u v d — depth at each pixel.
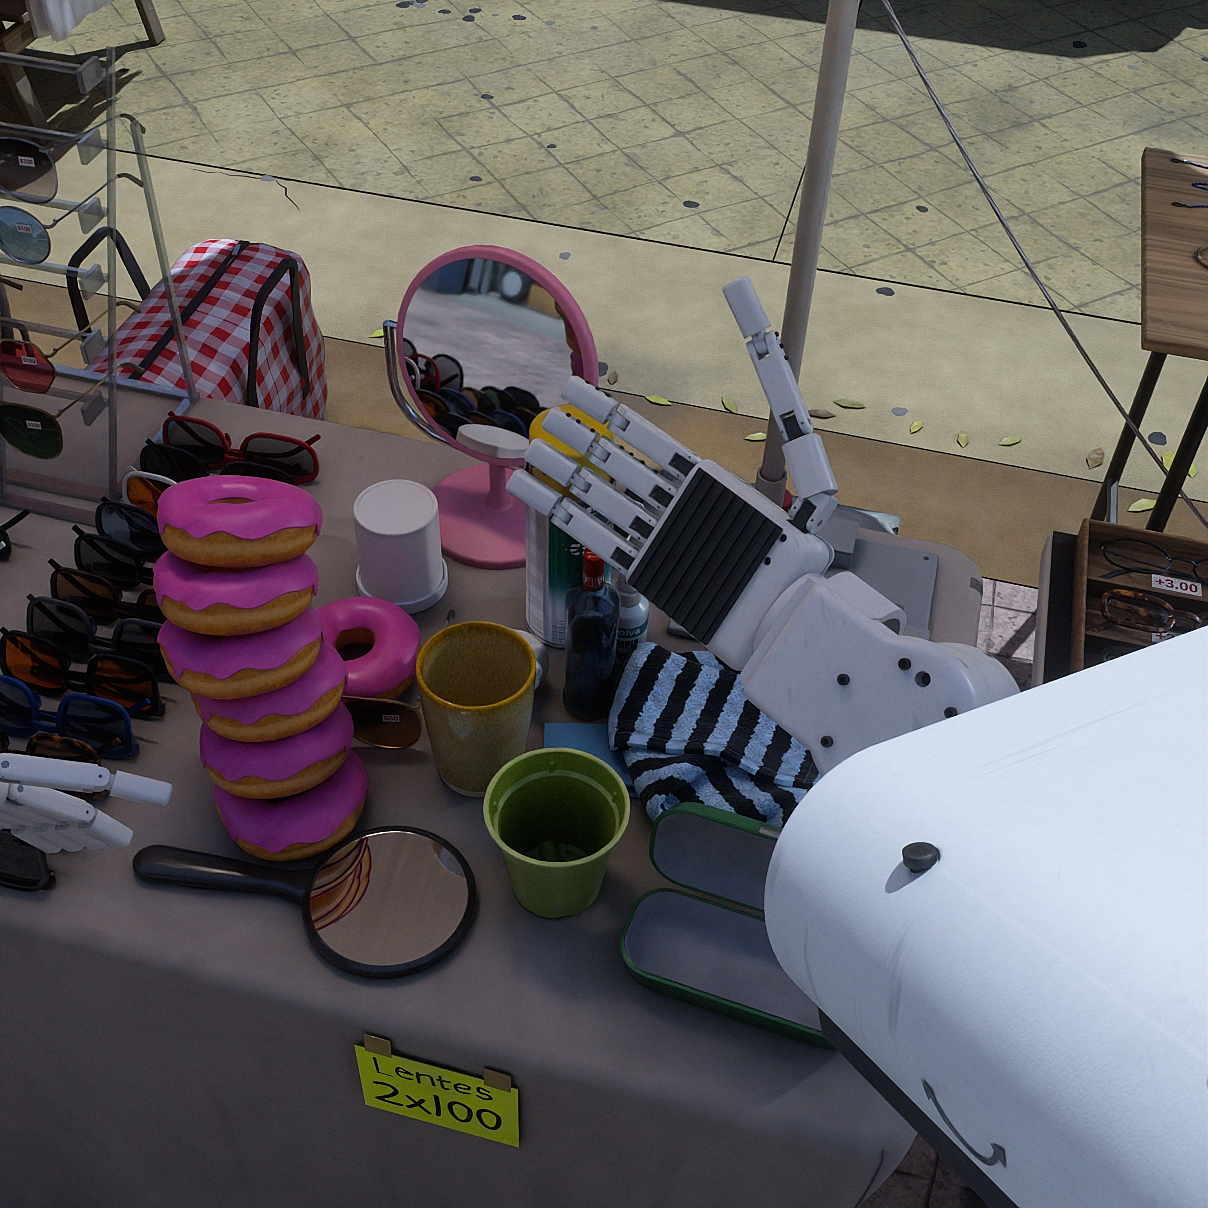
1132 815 0.176
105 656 1.040
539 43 3.627
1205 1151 0.131
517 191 3.106
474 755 0.971
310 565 0.917
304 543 0.899
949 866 0.177
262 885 0.949
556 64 3.546
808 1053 0.888
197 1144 1.128
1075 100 3.494
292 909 0.949
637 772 0.994
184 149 3.190
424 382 1.142
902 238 3.018
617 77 3.506
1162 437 2.564
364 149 3.215
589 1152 0.951
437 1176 1.061
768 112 3.401
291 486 0.929
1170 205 1.758
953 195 3.151
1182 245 1.693
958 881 0.174
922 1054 0.170
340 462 1.273
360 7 3.746
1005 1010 0.157
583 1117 0.913
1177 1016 0.142
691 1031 0.896
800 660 0.661
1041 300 2.867
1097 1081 0.144
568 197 3.094
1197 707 0.199
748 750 1.004
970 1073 0.161
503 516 1.204
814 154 1.647
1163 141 3.359
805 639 0.660
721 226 3.029
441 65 3.522
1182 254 1.679
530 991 0.912
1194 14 3.878
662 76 3.517
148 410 1.316
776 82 3.513
